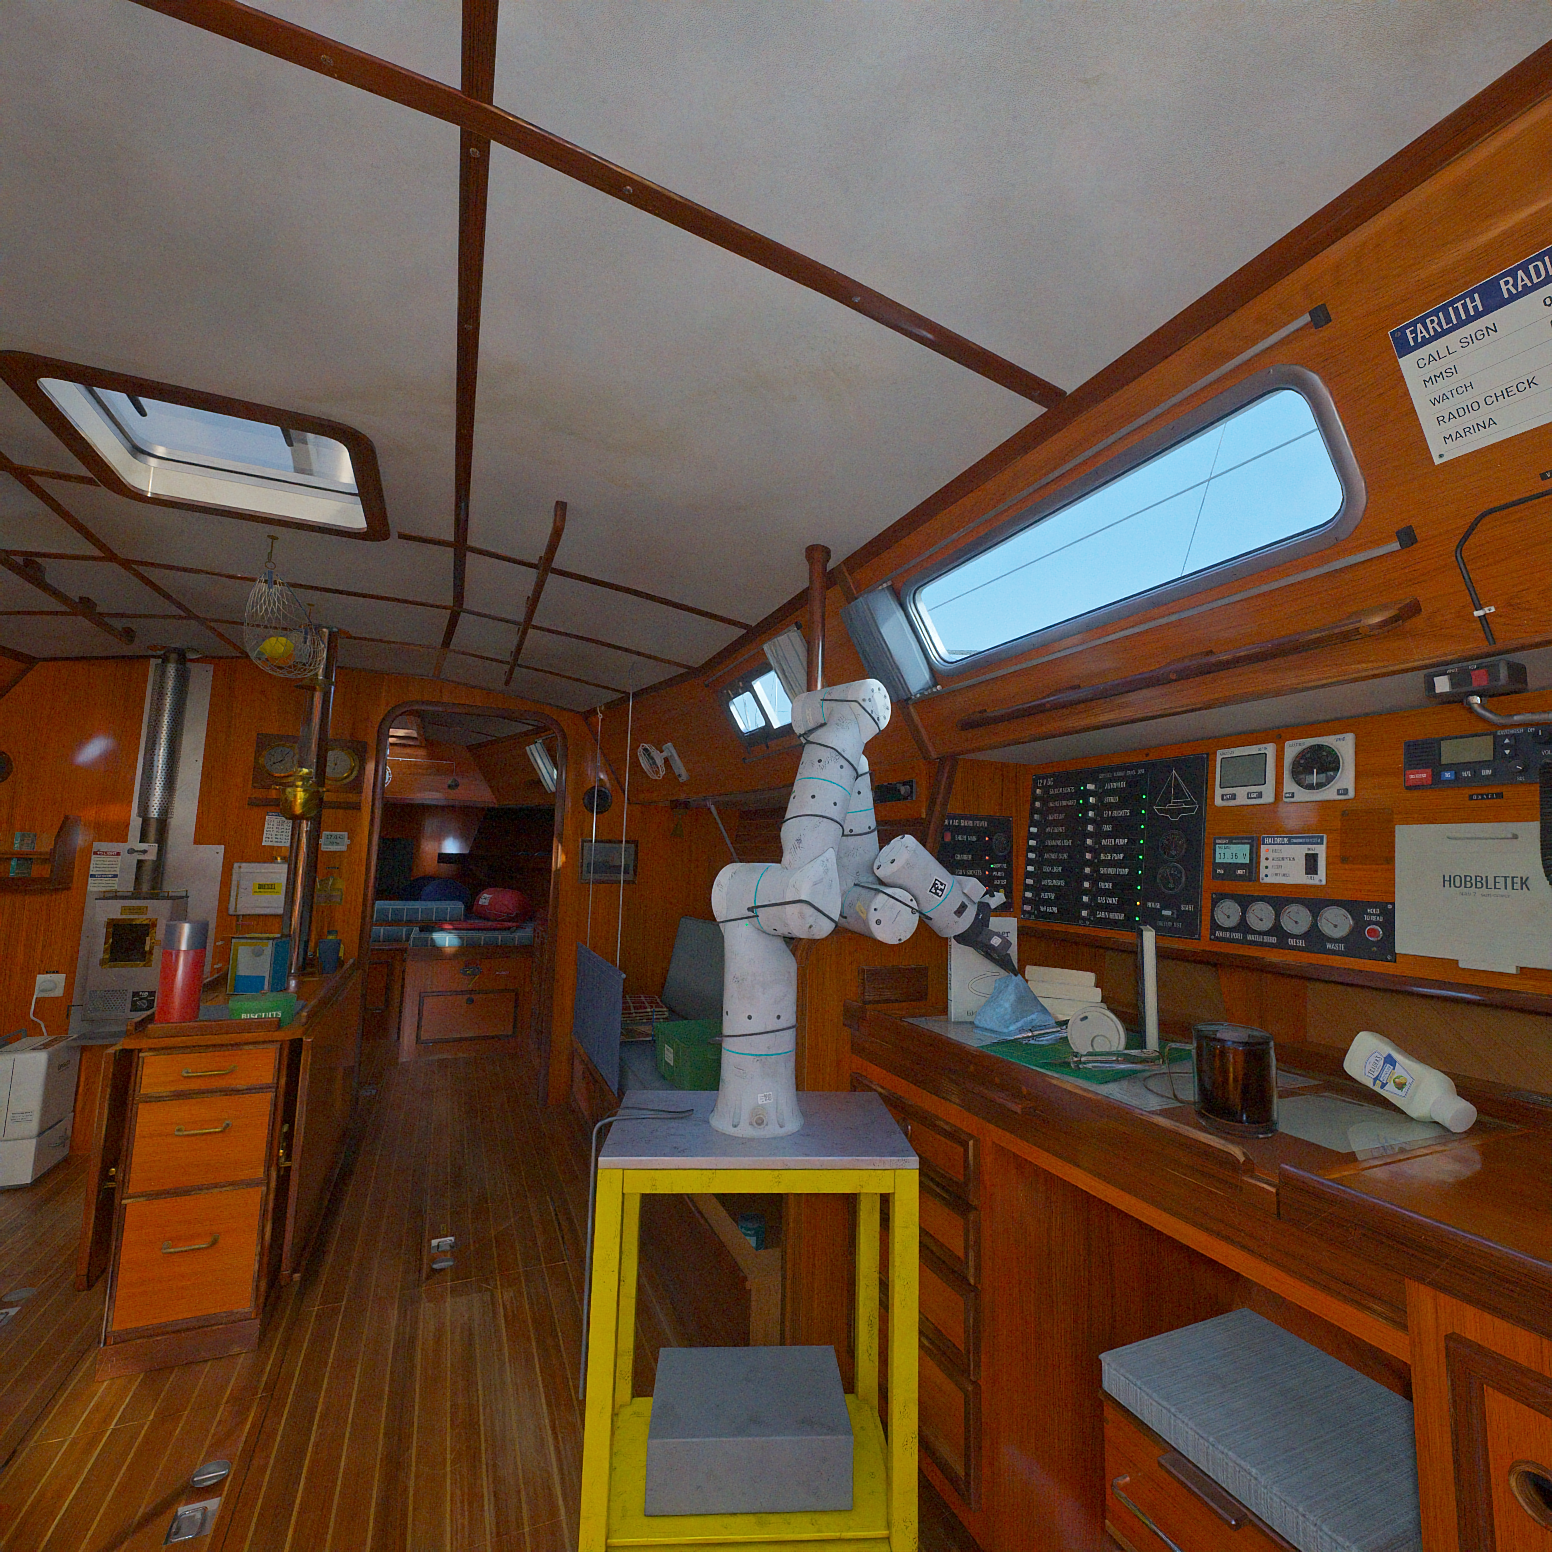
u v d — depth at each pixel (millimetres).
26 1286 1954
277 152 860
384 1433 1494
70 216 956
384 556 2042
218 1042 1746
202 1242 1702
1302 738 1270
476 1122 3217
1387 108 690
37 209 946
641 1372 1689
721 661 2555
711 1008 3140
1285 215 800
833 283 970
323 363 1233
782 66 726
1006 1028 1422
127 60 763
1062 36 673
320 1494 1349
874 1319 1331
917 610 1624
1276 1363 1026
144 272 1046
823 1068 1585
